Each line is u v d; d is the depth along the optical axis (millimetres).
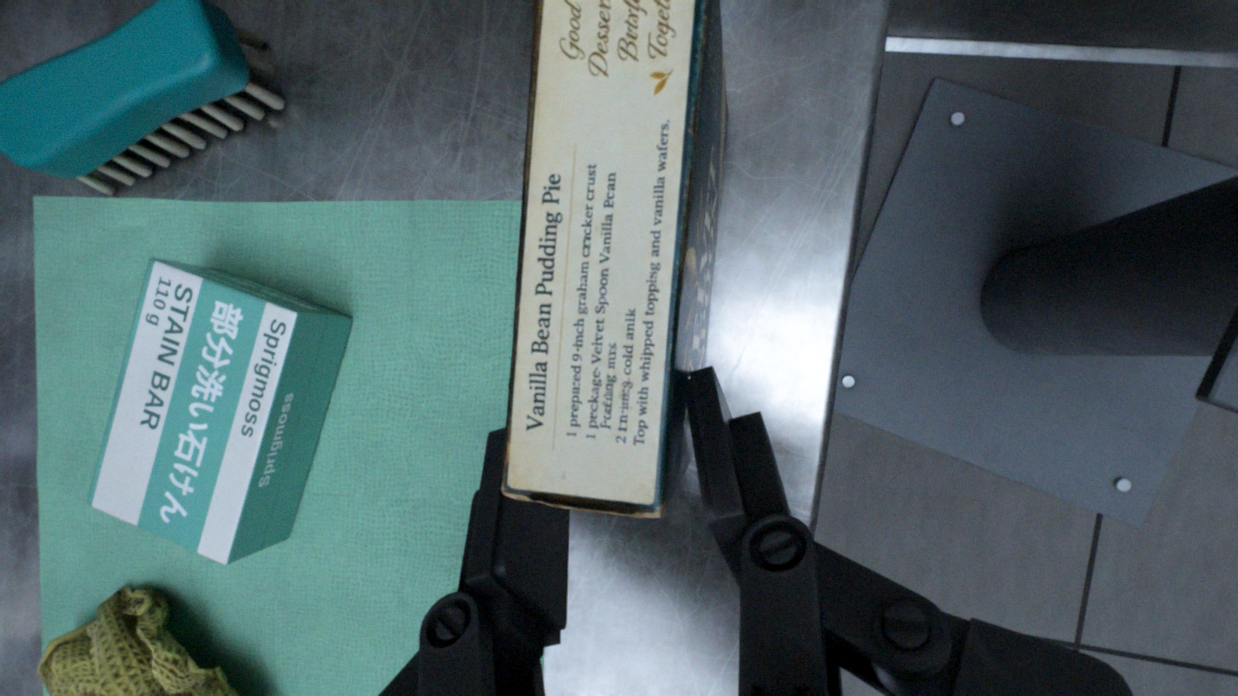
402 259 219
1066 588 932
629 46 118
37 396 245
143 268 233
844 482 975
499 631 118
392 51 218
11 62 242
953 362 931
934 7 841
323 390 219
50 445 245
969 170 916
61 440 244
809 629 93
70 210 239
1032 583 939
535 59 121
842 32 194
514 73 211
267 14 224
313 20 222
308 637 231
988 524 945
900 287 938
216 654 238
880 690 102
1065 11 815
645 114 117
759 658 92
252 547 210
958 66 924
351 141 221
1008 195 910
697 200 123
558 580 142
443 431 219
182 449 201
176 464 202
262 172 227
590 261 120
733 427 131
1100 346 688
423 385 220
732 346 204
